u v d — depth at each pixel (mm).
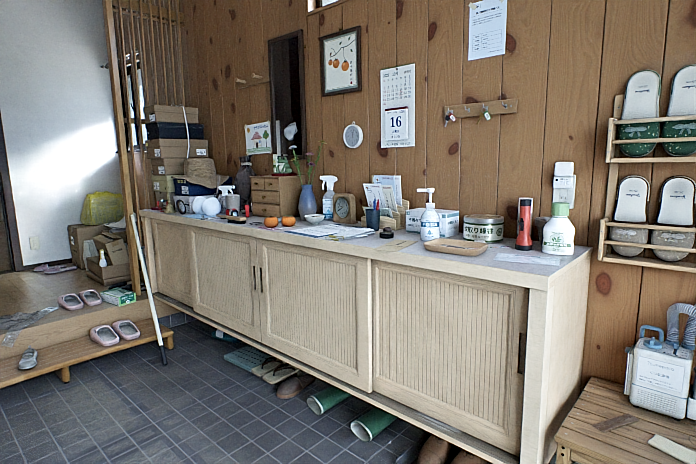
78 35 3918
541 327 1128
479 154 1668
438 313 1402
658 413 1255
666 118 1196
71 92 3920
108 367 2490
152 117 2743
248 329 2168
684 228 1202
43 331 2478
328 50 2128
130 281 3359
